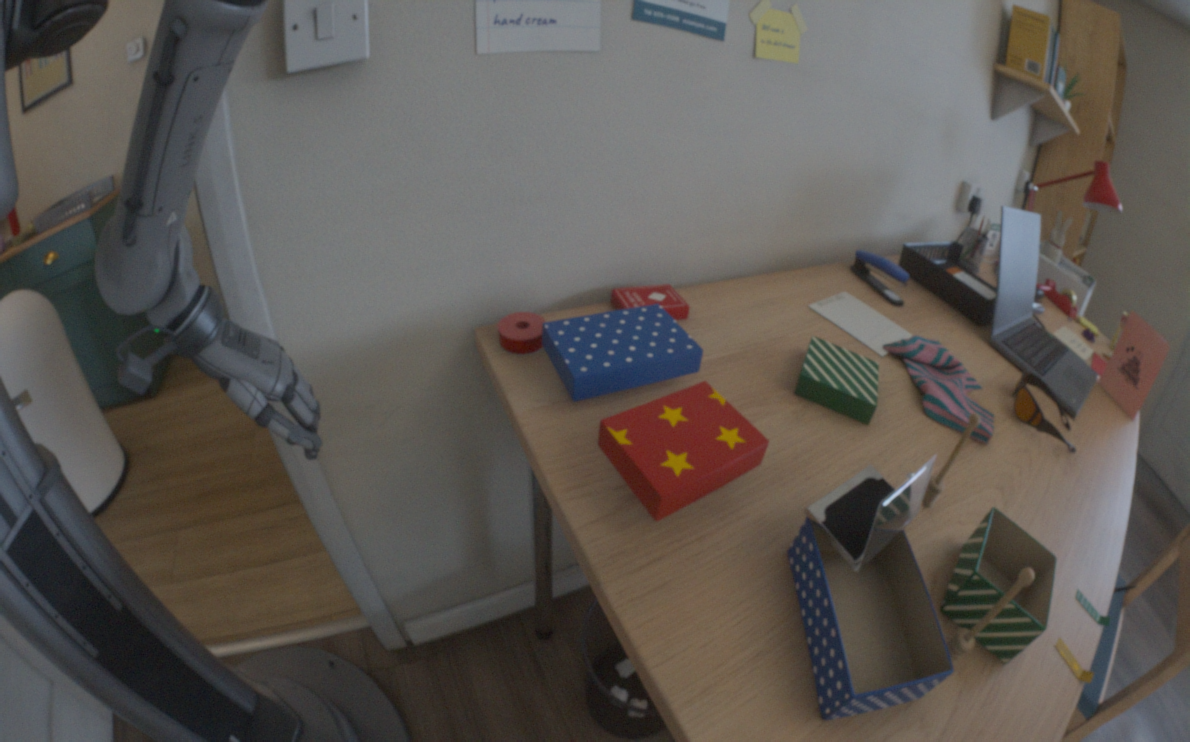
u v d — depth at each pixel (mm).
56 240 941
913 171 879
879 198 867
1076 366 616
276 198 420
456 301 589
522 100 489
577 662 951
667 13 492
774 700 260
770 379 547
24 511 231
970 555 301
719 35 532
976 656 257
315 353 533
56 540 275
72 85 876
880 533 285
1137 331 488
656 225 662
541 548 779
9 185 129
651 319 540
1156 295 1138
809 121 677
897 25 636
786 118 655
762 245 779
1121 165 1187
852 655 278
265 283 459
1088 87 890
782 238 793
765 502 401
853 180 800
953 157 936
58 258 974
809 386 511
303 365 532
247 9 170
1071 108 1009
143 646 392
